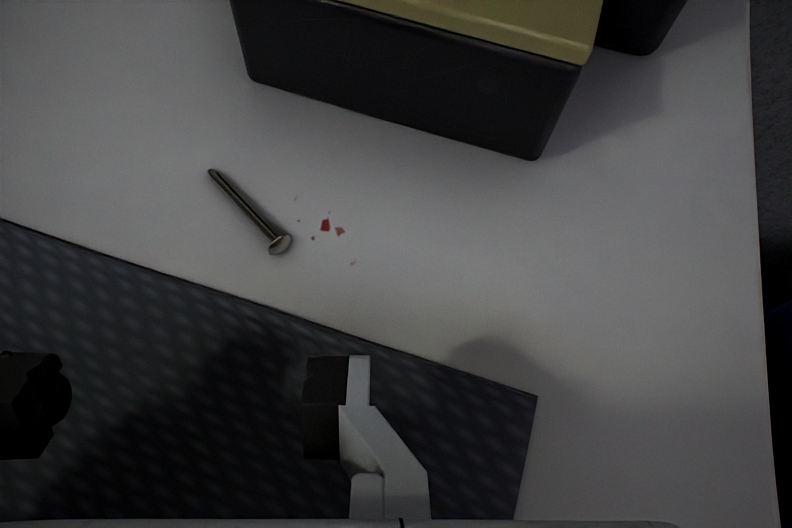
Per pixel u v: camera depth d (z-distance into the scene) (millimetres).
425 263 197
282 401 171
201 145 214
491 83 189
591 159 221
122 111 218
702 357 188
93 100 220
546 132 201
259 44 206
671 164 222
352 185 210
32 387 119
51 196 200
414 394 175
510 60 178
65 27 236
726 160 225
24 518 154
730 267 203
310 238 199
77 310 180
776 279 933
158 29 238
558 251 202
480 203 210
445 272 196
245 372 175
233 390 172
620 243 205
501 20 169
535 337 187
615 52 248
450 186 212
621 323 191
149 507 157
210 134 216
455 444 169
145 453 163
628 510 166
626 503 166
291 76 216
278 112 223
